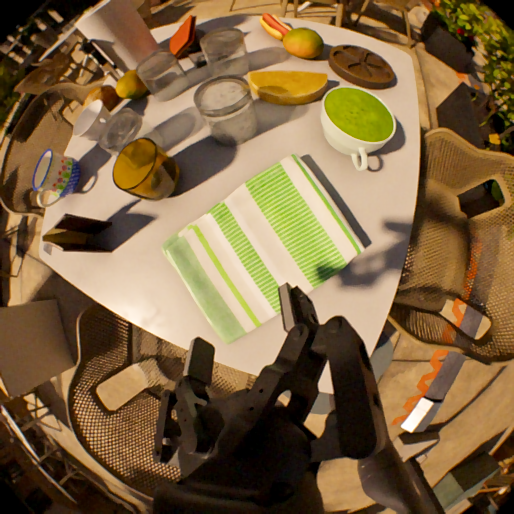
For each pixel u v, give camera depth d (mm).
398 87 254
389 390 977
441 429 927
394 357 974
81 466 1377
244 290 278
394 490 137
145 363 619
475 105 545
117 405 1149
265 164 280
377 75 241
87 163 311
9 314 655
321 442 54
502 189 323
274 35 250
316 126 272
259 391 76
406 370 967
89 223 256
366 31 901
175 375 611
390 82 240
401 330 396
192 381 127
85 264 313
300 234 267
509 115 297
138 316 303
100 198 307
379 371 696
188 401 99
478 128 557
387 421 978
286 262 272
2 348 512
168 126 292
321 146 273
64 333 1175
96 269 310
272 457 54
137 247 300
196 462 67
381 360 695
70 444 1337
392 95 256
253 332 287
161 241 296
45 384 1288
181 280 294
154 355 615
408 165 261
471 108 521
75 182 292
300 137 275
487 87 754
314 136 273
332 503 1018
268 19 237
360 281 273
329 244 259
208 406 93
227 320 275
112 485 1305
